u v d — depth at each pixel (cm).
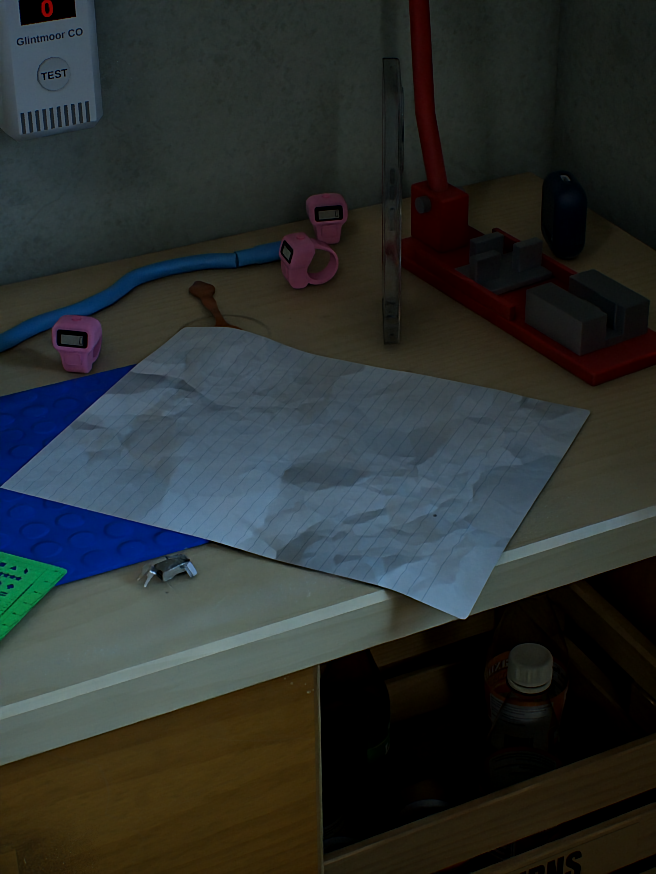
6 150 118.9
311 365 111.7
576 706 143.5
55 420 105.9
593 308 110.7
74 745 89.4
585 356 110.4
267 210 130.3
